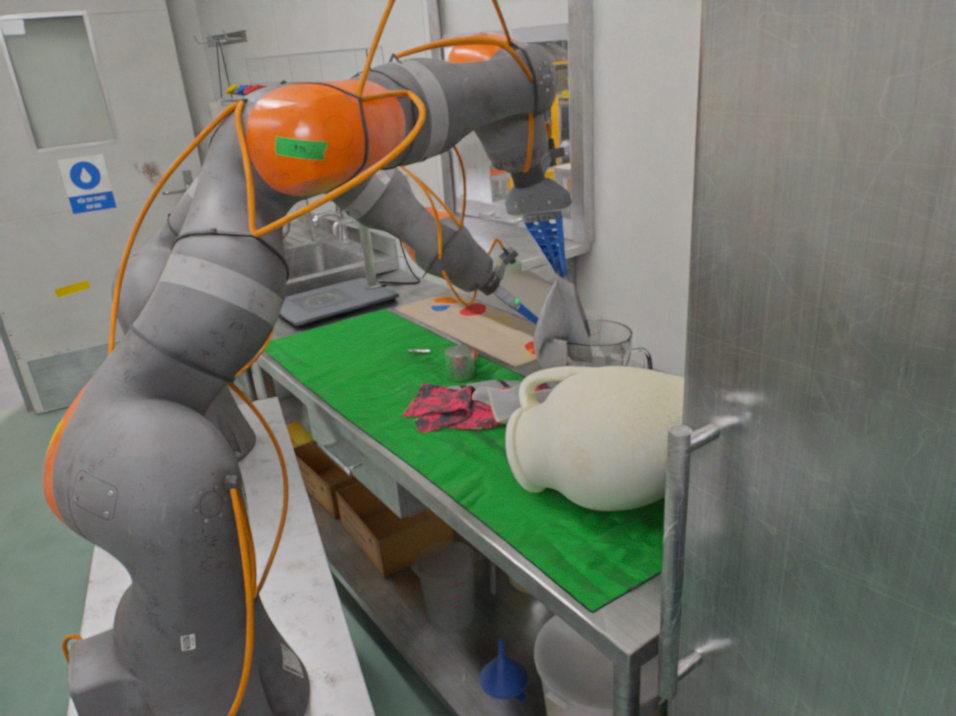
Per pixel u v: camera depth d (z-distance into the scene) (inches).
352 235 114.78
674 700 35.45
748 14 22.16
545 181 46.28
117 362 31.02
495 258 69.91
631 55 60.45
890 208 20.39
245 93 111.21
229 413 60.25
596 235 70.19
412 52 37.90
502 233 76.82
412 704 76.23
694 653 32.85
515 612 75.31
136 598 30.38
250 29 126.21
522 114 42.75
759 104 22.73
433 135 38.29
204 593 30.44
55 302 143.02
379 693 77.86
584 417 44.24
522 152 44.44
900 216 20.23
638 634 38.73
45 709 79.19
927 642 23.32
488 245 72.80
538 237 49.12
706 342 27.29
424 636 73.23
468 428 60.36
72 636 42.76
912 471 22.09
